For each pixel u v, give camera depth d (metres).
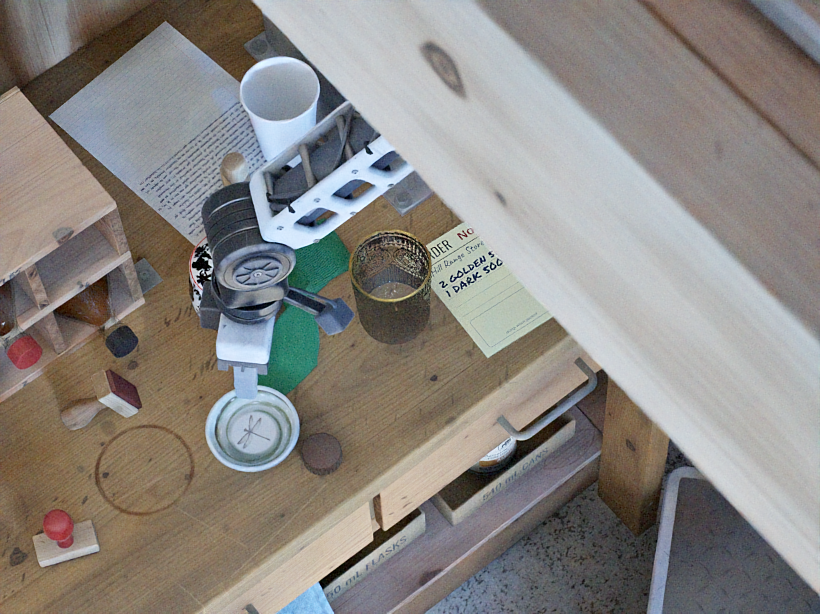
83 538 2.208
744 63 0.629
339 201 1.879
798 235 0.601
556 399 2.472
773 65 0.628
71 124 2.469
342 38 0.755
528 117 0.659
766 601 2.952
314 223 1.924
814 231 0.601
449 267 2.364
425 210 2.401
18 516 2.246
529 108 0.655
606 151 0.627
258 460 2.255
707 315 0.637
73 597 2.202
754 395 0.643
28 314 2.229
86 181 2.185
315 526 2.232
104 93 2.487
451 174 0.746
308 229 1.908
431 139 0.741
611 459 3.058
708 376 0.663
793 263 0.596
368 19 0.723
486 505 3.045
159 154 2.446
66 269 2.253
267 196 1.897
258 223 1.908
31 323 2.233
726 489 0.707
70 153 2.202
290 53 2.455
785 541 0.692
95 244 2.265
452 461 2.395
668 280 0.645
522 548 3.174
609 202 0.647
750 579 2.967
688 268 0.628
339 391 2.300
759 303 0.602
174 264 2.380
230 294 1.971
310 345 2.316
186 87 2.487
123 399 2.260
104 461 2.272
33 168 2.195
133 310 2.354
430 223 2.393
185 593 2.200
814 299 0.591
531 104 0.652
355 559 3.009
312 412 2.290
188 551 2.221
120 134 2.460
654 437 2.881
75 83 2.496
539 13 0.638
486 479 3.059
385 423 2.281
